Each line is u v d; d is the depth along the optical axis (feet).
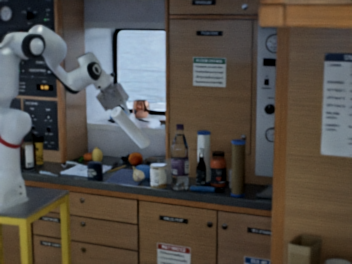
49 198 9.488
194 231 9.933
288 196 6.749
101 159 11.888
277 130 6.672
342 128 6.403
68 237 9.979
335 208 6.574
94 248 10.718
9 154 9.213
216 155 10.217
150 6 11.565
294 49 6.465
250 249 9.616
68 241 9.987
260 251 9.559
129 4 11.721
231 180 9.822
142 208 10.227
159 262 10.268
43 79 11.724
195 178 10.830
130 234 10.396
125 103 10.734
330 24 3.399
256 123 10.279
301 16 3.451
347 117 6.366
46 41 9.487
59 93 11.636
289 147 6.655
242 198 9.544
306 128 6.552
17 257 11.397
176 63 10.656
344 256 6.622
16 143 9.205
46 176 10.804
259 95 10.181
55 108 11.728
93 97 12.936
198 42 10.443
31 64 11.772
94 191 10.528
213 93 10.490
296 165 6.659
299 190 6.691
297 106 6.550
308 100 6.496
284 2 3.484
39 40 9.167
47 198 9.488
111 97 10.677
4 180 9.197
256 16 9.997
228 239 9.730
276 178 6.764
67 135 11.916
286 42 6.482
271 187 10.228
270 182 10.364
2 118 9.073
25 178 10.982
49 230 11.020
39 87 11.783
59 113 11.709
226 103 10.431
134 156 11.562
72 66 11.893
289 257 6.446
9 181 9.216
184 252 10.060
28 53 9.106
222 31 10.247
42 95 11.792
